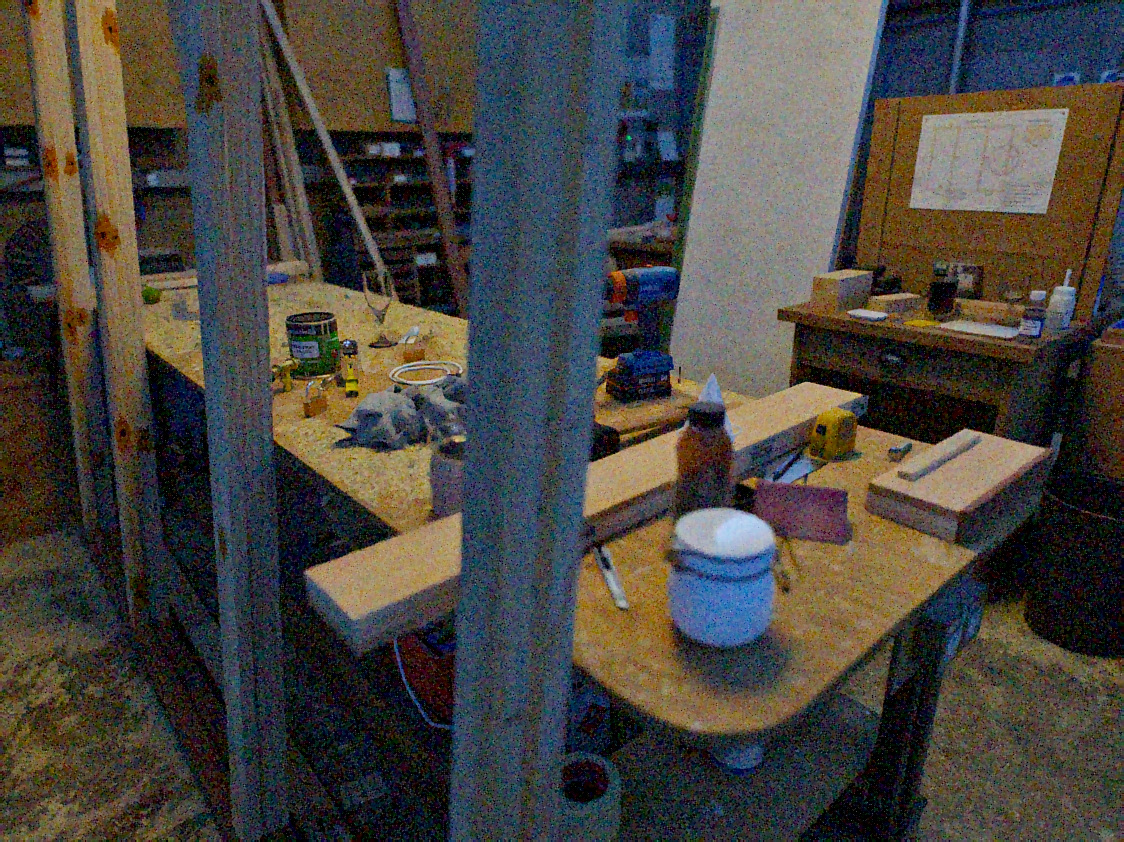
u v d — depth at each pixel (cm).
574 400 59.7
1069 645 202.2
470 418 59.3
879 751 116.5
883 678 193.2
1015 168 222.5
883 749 115.9
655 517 95.5
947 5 533.8
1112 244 320.3
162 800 159.1
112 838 150.2
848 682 191.9
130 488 196.4
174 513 290.9
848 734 122.1
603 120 54.2
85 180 175.8
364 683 161.2
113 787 162.6
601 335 354.9
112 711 185.4
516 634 62.2
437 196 435.6
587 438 61.9
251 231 113.1
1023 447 105.3
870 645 69.9
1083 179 210.5
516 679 63.7
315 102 398.9
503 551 58.7
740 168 294.5
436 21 433.0
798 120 274.0
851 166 261.9
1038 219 221.3
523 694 64.8
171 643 201.8
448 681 144.4
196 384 158.1
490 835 66.8
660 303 633.8
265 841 140.7
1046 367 214.2
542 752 68.8
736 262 298.9
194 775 165.5
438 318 217.7
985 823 150.8
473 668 64.1
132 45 338.2
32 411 263.7
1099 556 189.8
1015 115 219.3
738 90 292.8
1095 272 213.5
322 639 182.3
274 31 375.4
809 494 91.9
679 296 322.5
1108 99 200.7
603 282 58.5
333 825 145.3
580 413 60.6
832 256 269.0
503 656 61.8
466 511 61.6
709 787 112.2
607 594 78.7
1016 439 212.4
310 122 399.8
